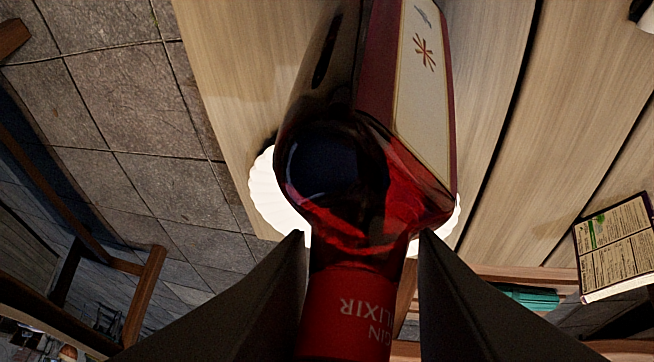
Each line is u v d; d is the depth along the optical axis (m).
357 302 0.070
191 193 1.416
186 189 1.400
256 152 0.287
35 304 0.977
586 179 0.241
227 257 1.839
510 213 0.291
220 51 0.217
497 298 0.053
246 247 1.698
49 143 1.363
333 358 0.063
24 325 1.220
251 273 0.065
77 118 1.175
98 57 0.926
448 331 0.057
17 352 5.390
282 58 0.215
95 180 1.517
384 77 0.091
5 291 0.860
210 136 1.129
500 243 0.328
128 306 3.815
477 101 0.213
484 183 0.280
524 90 0.199
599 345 0.317
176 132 1.142
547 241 0.314
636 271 0.208
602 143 0.211
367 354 0.064
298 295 0.079
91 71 0.975
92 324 7.494
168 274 2.315
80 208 1.834
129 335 1.583
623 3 0.135
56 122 1.221
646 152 0.203
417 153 0.090
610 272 0.228
